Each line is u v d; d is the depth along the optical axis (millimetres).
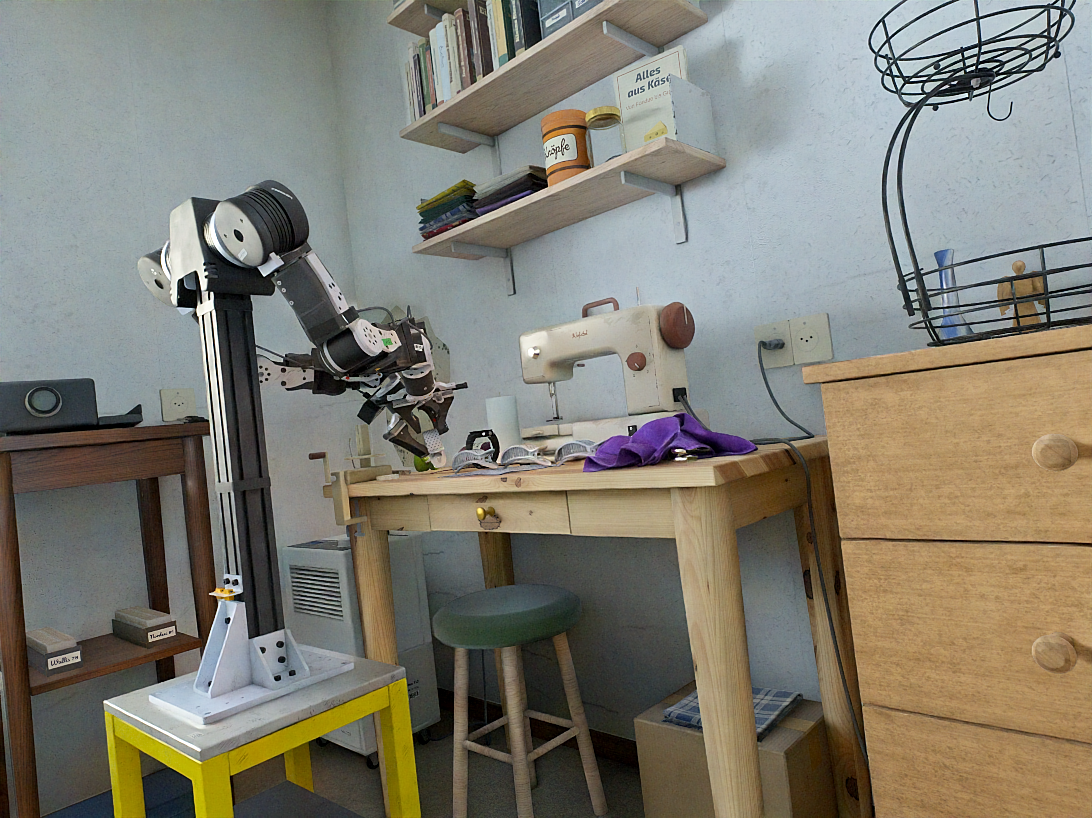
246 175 2192
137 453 1520
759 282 1425
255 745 950
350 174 2407
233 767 927
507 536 1871
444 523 1402
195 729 969
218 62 2166
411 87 1850
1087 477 703
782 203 1383
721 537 984
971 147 1161
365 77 2315
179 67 2081
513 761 1388
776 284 1401
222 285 1096
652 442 1090
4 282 1728
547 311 1824
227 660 1081
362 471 1538
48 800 1684
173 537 1938
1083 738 717
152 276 1237
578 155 1491
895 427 822
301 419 2237
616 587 1720
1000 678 764
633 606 1688
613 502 1110
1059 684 728
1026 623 745
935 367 783
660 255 1581
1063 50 1072
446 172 2065
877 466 838
